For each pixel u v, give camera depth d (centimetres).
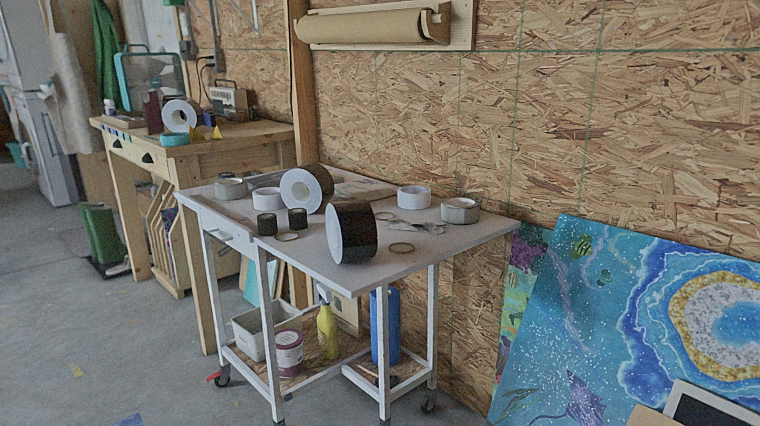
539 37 125.1
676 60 104.1
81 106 345.4
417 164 168.9
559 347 122.9
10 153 601.7
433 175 164.4
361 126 186.7
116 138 235.8
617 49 112.1
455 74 147.5
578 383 118.1
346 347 186.3
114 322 240.7
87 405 186.8
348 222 106.0
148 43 366.6
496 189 146.3
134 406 185.4
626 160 116.3
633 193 116.9
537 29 125.0
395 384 164.7
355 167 195.7
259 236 129.3
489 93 140.1
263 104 238.8
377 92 175.4
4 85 501.2
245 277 264.6
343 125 195.0
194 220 194.4
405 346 199.4
